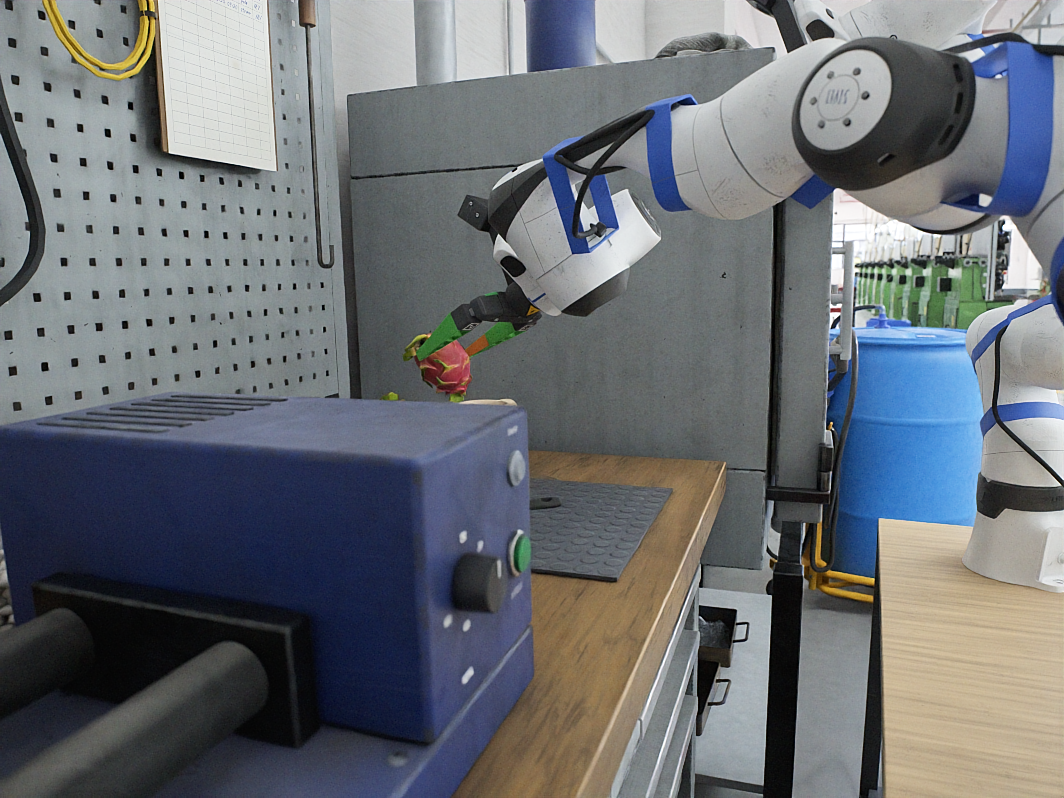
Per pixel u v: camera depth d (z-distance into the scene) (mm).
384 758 411
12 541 508
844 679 2094
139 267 945
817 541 2575
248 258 1134
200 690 375
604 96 1247
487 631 485
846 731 1854
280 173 1195
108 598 450
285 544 427
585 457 1271
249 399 591
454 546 435
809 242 1205
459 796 445
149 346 965
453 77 1468
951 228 606
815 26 833
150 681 448
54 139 827
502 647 511
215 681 384
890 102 486
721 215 708
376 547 407
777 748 1327
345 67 1486
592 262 837
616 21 3497
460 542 442
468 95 1325
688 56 1194
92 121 871
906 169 507
